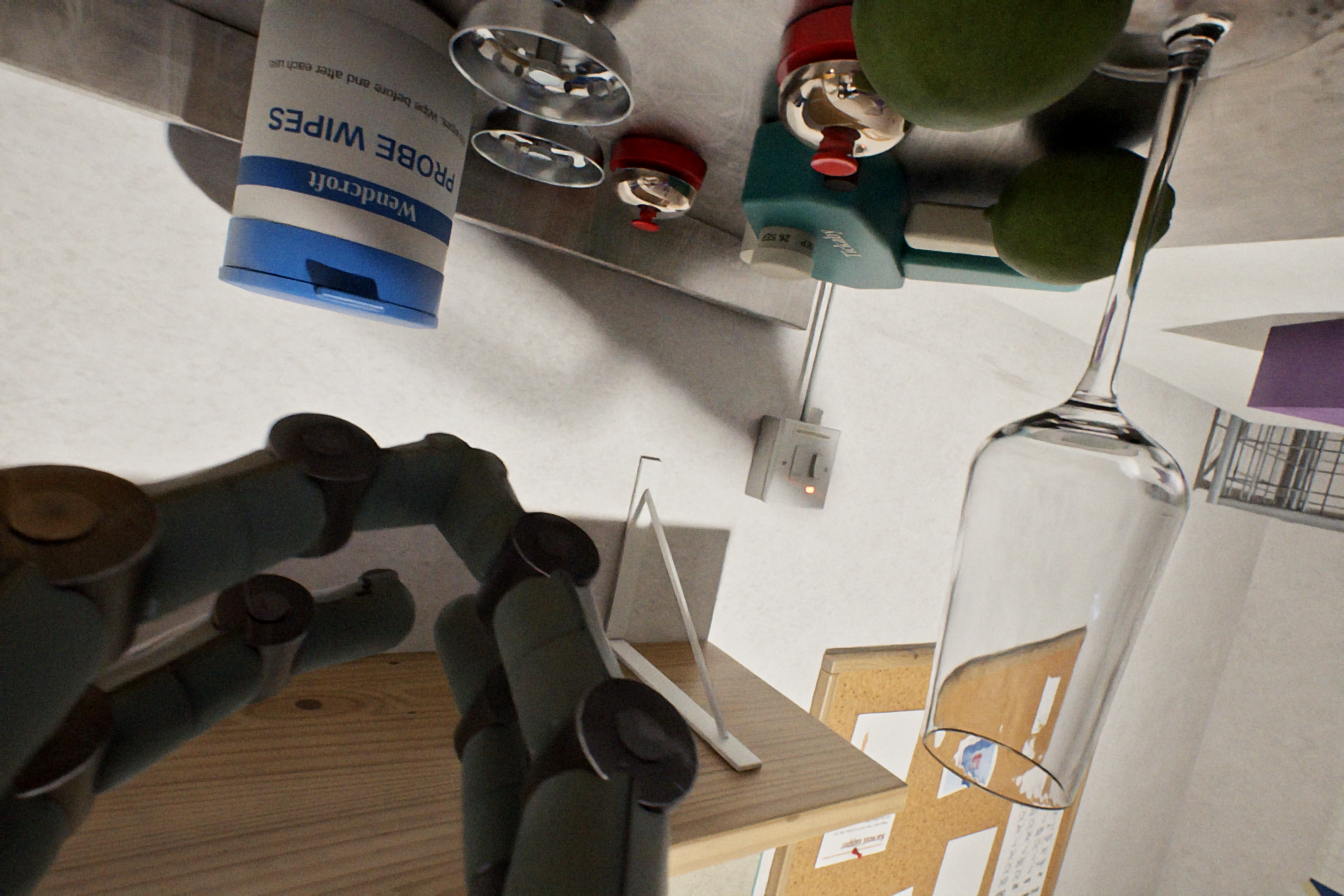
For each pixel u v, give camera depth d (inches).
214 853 11.10
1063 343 36.53
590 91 13.62
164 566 2.81
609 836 2.66
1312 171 10.77
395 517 4.10
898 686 33.50
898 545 32.00
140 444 15.48
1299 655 59.46
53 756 3.14
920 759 36.01
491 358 19.55
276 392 16.76
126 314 14.89
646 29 10.84
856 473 29.33
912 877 38.04
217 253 15.56
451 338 18.82
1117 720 51.53
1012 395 34.81
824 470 26.19
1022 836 44.99
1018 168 12.92
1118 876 58.80
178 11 13.67
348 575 18.56
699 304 23.12
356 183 11.30
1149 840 61.54
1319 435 58.85
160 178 14.75
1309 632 59.12
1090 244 10.85
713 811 15.22
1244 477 56.34
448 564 20.06
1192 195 12.48
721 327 23.82
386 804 13.15
